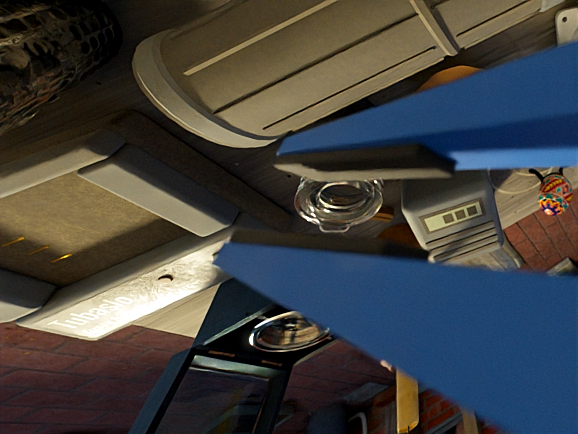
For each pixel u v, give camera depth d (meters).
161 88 0.137
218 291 0.306
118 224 0.221
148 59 0.137
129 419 1.409
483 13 0.169
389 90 0.271
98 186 0.203
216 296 0.302
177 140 0.223
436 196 0.269
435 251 0.301
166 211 0.210
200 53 0.139
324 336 0.332
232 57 0.141
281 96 0.154
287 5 0.142
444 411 2.141
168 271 0.234
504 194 0.407
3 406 1.129
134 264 0.228
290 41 0.144
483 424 2.029
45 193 0.194
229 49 0.139
